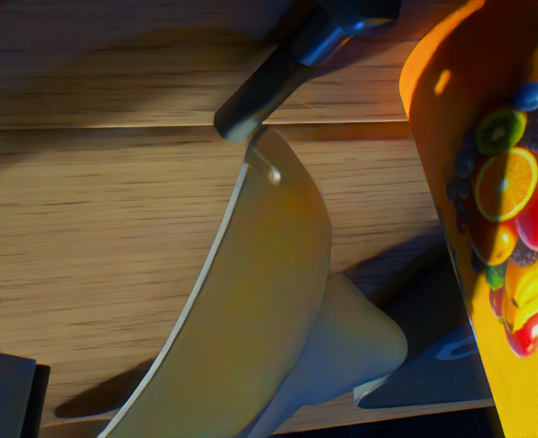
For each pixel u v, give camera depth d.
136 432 0.234
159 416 0.236
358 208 0.309
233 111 0.244
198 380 0.239
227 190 0.284
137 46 0.227
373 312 0.327
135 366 0.367
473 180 0.230
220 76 0.242
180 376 0.235
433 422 2.137
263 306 0.248
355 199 0.304
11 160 0.251
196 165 0.271
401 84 0.258
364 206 0.309
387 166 0.293
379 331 0.321
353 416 0.466
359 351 0.318
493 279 0.222
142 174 0.268
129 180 0.269
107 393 0.381
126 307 0.328
